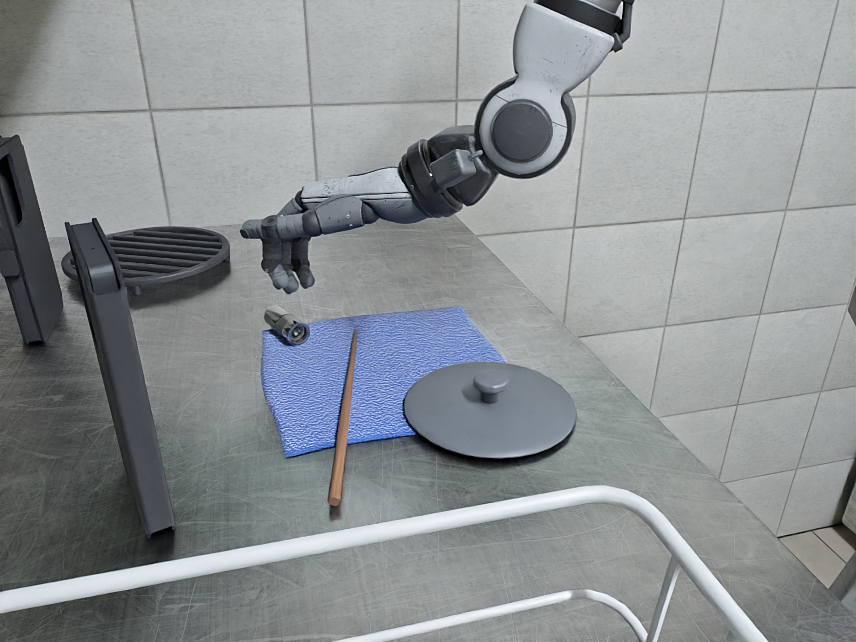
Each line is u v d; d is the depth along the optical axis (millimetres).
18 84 788
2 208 544
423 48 888
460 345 600
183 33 809
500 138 487
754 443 1398
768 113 1065
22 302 580
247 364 571
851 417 1442
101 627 335
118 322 321
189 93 839
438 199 526
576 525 400
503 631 334
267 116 875
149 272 708
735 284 1199
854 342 1344
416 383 532
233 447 467
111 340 323
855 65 1068
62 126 819
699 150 1062
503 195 1009
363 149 925
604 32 464
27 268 576
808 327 1292
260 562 214
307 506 414
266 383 540
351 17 849
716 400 1314
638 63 974
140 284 692
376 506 414
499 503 235
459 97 928
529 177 505
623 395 530
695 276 1168
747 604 349
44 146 823
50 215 859
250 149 887
